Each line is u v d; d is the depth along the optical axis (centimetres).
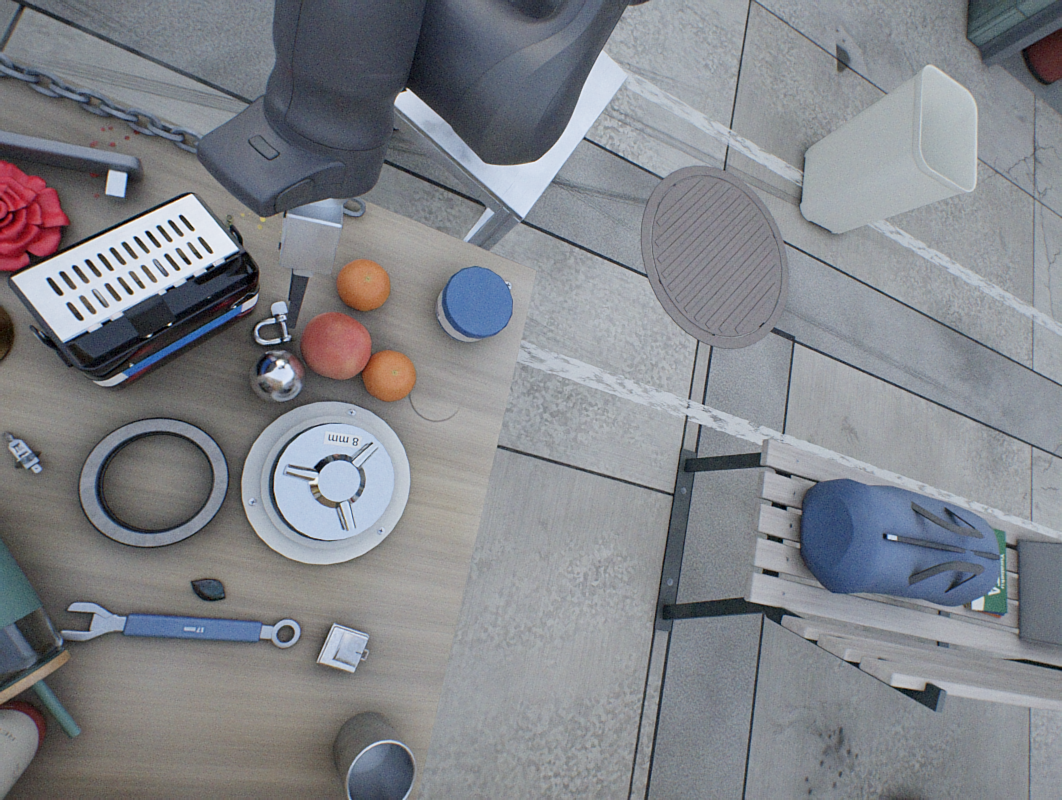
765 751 198.6
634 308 200.3
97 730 62.4
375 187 168.0
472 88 43.0
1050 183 331.3
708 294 214.5
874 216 229.3
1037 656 193.9
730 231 223.3
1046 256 318.9
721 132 228.7
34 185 64.8
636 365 197.5
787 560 154.2
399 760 70.2
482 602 165.1
